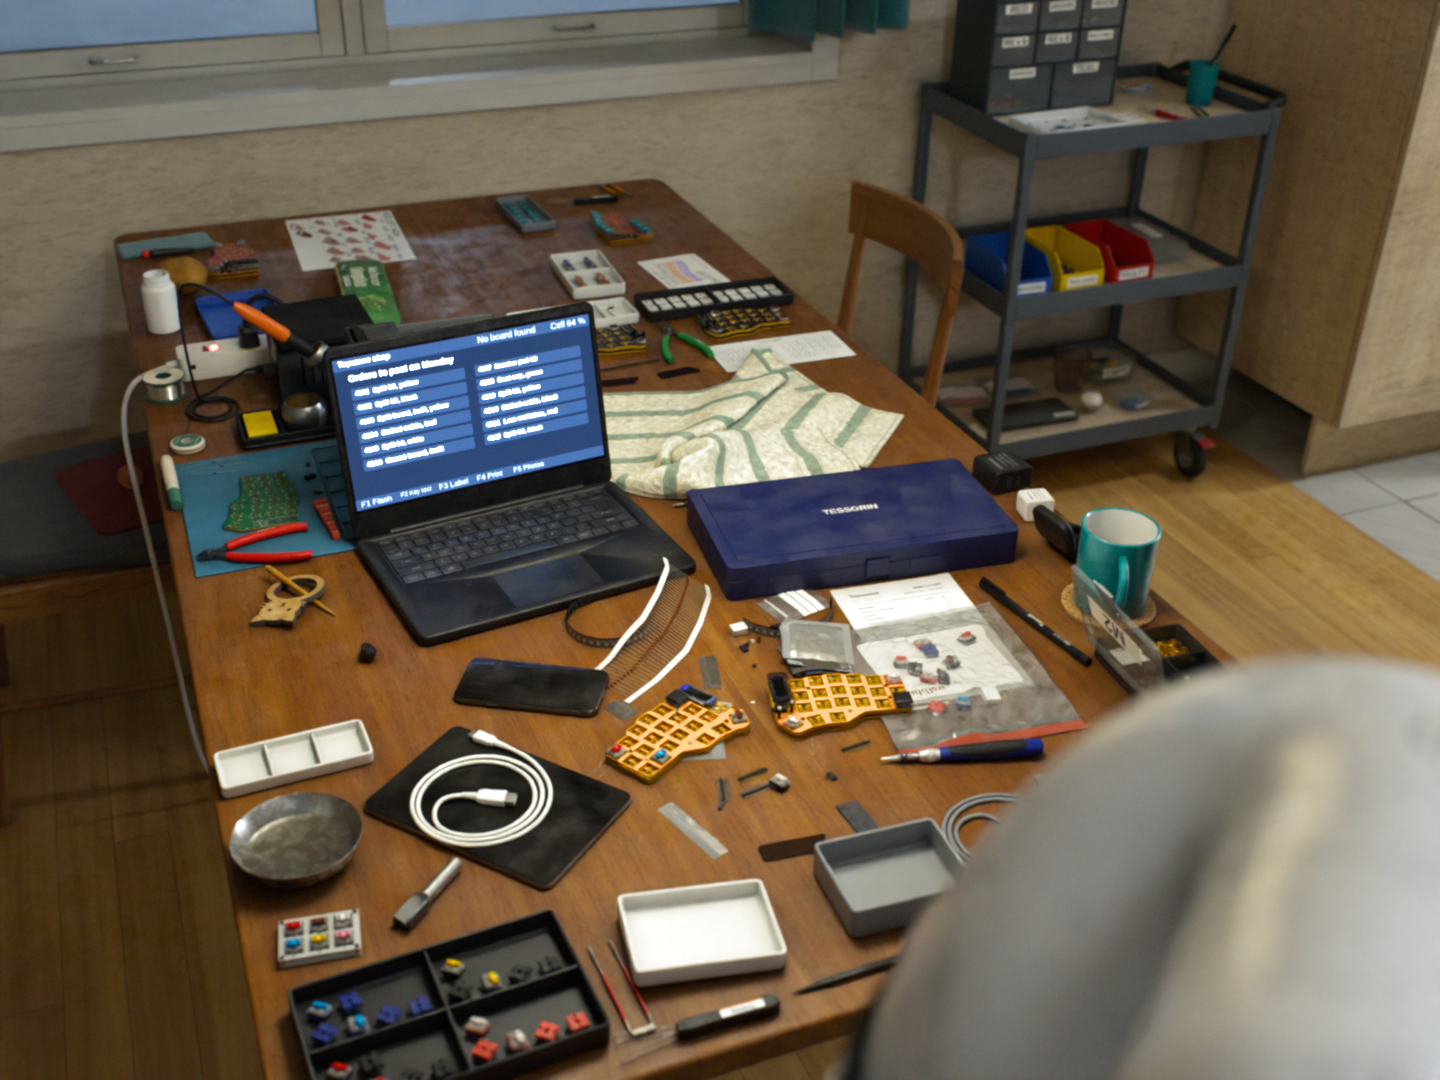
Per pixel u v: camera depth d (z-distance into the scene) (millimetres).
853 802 1352
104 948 2194
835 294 3430
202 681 1498
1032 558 1724
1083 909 390
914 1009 414
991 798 1357
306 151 2842
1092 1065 387
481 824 1312
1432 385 3427
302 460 1898
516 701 1463
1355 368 3308
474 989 1156
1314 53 3248
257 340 2116
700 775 1385
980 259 3194
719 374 2145
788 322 2296
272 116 2782
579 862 1284
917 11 3174
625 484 1837
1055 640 1572
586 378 1794
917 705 1481
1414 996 289
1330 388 3378
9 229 2713
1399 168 3091
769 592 1644
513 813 1325
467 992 1144
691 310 2317
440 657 1539
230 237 2605
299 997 1137
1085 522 1600
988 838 413
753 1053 1127
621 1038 1122
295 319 2036
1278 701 382
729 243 2615
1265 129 3089
